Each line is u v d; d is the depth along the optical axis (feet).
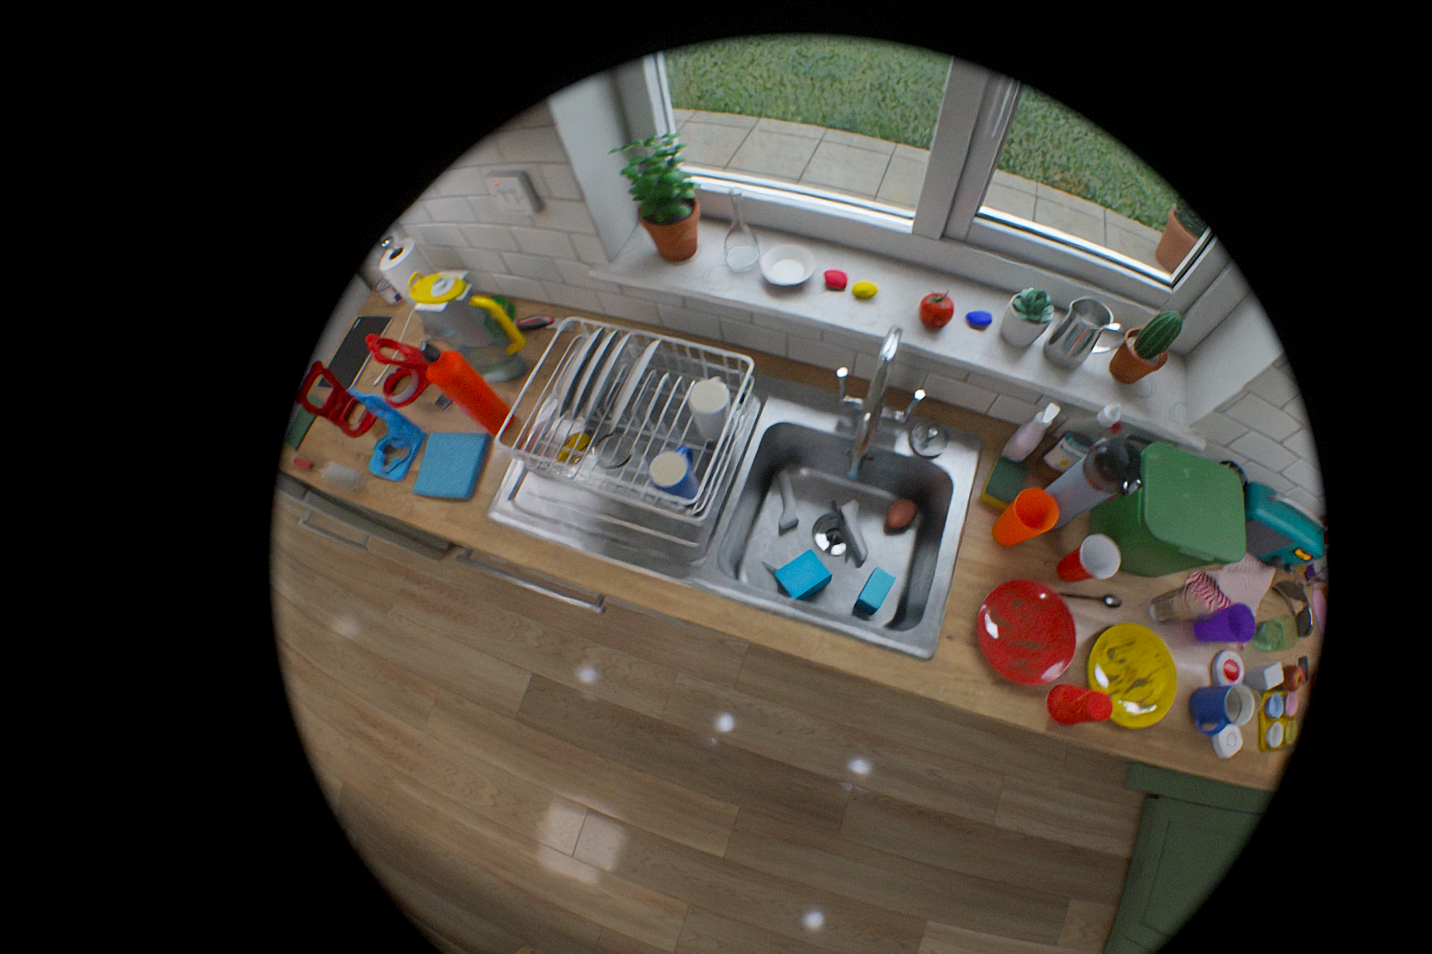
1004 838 5.148
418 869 4.869
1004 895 4.972
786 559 3.493
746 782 5.296
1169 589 2.899
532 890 4.895
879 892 4.987
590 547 2.907
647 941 4.791
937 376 3.011
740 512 3.125
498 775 5.240
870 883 5.013
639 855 5.051
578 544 2.909
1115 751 2.624
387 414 2.905
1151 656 2.753
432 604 5.777
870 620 3.377
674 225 2.563
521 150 2.102
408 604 5.769
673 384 3.261
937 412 3.215
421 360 3.115
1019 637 2.785
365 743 5.259
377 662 5.551
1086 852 5.092
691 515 2.888
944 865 5.068
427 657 5.592
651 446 3.127
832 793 5.277
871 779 5.323
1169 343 2.329
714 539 2.936
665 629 5.751
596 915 4.850
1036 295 2.495
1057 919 4.882
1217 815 3.860
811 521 3.578
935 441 3.124
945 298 2.606
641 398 3.132
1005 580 2.900
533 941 4.726
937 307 2.598
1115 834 5.143
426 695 5.464
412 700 5.440
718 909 4.912
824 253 2.911
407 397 3.186
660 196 2.378
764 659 5.672
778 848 5.107
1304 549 2.534
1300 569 2.836
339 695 5.406
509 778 5.236
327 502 3.957
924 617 2.823
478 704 5.456
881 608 3.402
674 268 2.863
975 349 2.721
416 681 5.506
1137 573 2.899
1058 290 2.713
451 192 2.446
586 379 2.582
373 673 5.510
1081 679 2.740
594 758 5.329
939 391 3.143
